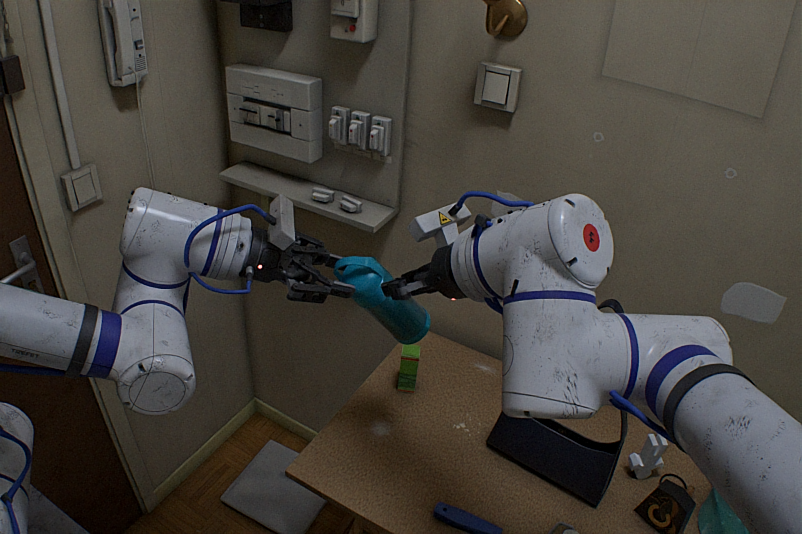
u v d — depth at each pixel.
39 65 0.986
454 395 1.215
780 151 0.789
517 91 0.999
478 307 1.304
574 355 0.535
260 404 2.077
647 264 1.020
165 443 1.715
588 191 1.024
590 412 0.533
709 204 0.900
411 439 1.117
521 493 1.008
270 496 1.793
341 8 1.031
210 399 1.851
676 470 1.032
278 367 1.899
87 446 1.423
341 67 1.176
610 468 0.917
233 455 1.949
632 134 0.927
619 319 0.559
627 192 0.980
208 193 1.524
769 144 0.795
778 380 0.953
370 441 1.112
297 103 1.225
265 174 1.416
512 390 0.557
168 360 0.667
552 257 0.552
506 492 1.011
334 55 1.171
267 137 1.324
